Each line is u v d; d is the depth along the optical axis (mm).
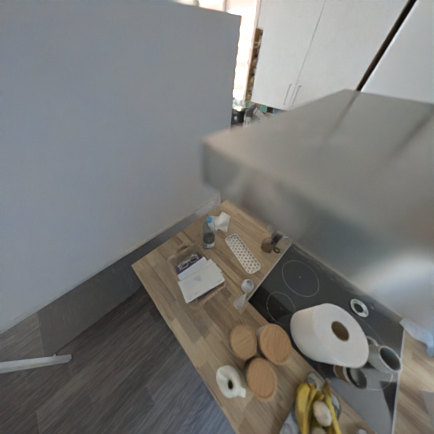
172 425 1057
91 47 404
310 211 122
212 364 622
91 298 1350
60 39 365
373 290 118
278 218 150
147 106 571
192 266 805
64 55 382
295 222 138
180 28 507
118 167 625
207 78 668
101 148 547
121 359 1265
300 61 1298
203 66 628
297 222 136
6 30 316
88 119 480
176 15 482
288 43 1294
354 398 572
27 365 939
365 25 992
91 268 830
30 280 642
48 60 370
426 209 110
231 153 156
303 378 605
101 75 445
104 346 1314
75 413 1076
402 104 337
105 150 559
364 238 103
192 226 1083
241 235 1048
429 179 137
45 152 456
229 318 728
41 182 489
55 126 440
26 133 411
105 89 468
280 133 197
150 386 1172
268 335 608
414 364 644
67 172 520
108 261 894
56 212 565
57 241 627
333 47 1133
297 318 674
